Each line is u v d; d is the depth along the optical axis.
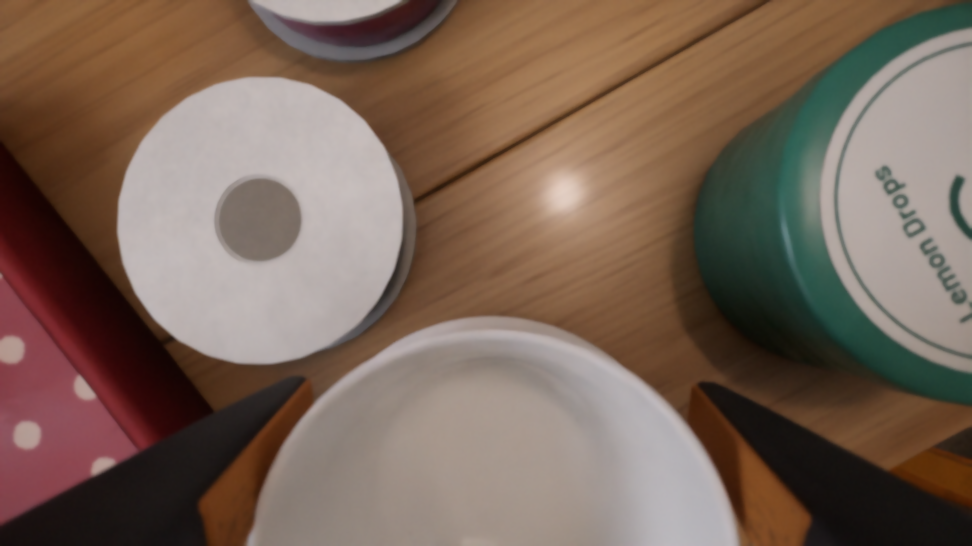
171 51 0.160
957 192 0.100
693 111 0.155
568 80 0.156
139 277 0.134
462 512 0.148
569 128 0.156
